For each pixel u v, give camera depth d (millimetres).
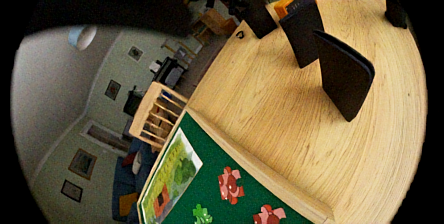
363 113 78
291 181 119
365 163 53
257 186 114
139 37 2584
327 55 81
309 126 137
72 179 611
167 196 210
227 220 108
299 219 61
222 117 280
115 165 1780
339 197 60
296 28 127
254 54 304
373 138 55
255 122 210
